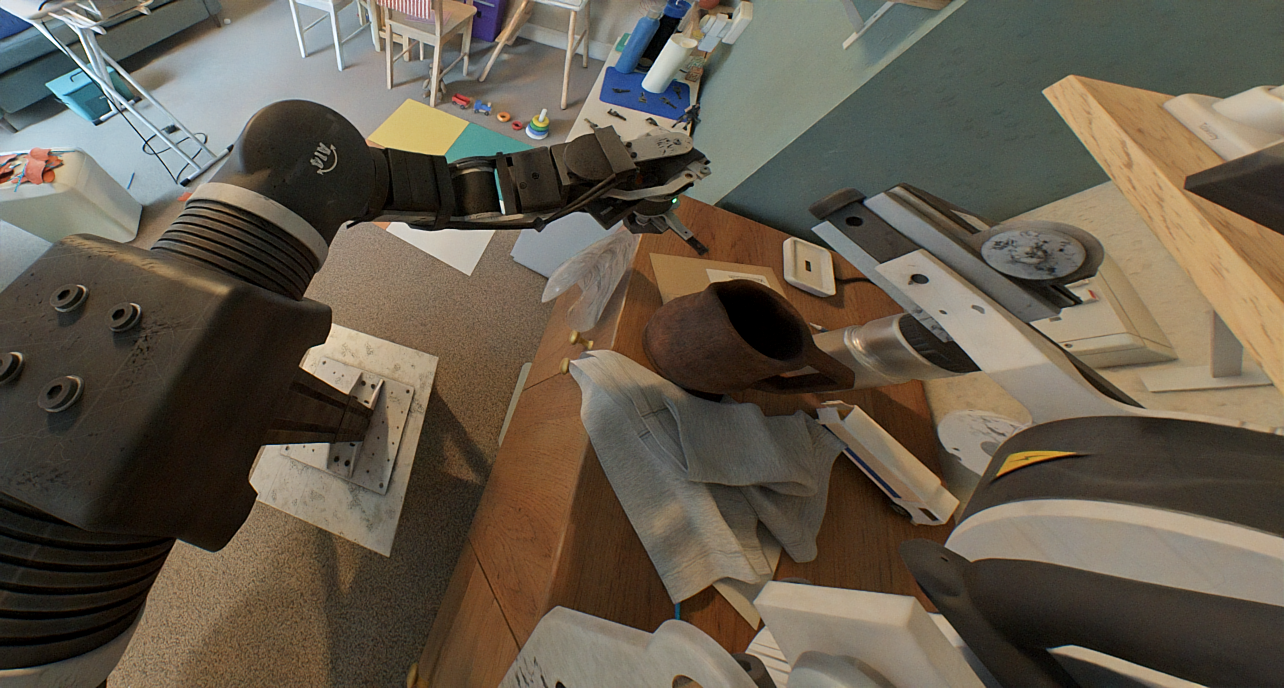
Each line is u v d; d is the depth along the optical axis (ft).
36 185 3.948
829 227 0.376
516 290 4.676
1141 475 0.175
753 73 2.942
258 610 2.947
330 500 2.227
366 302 4.574
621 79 4.202
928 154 1.718
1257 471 0.168
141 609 0.512
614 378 1.660
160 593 3.006
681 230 1.405
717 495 1.416
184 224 0.668
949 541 0.193
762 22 3.303
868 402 1.646
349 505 2.213
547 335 3.623
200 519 0.544
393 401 2.535
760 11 3.499
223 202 0.672
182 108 7.003
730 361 1.333
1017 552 0.175
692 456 1.387
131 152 6.247
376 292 4.657
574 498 1.436
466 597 2.174
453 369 4.085
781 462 1.366
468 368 4.091
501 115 6.823
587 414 1.619
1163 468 0.177
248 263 0.636
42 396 0.408
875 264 0.348
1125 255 1.347
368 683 2.719
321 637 2.858
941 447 1.575
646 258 2.106
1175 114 0.927
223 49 8.356
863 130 1.785
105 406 0.416
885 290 0.343
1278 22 1.078
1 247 5.067
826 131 1.869
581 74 7.739
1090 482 0.179
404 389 2.582
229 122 6.745
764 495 1.402
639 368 1.693
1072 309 1.334
